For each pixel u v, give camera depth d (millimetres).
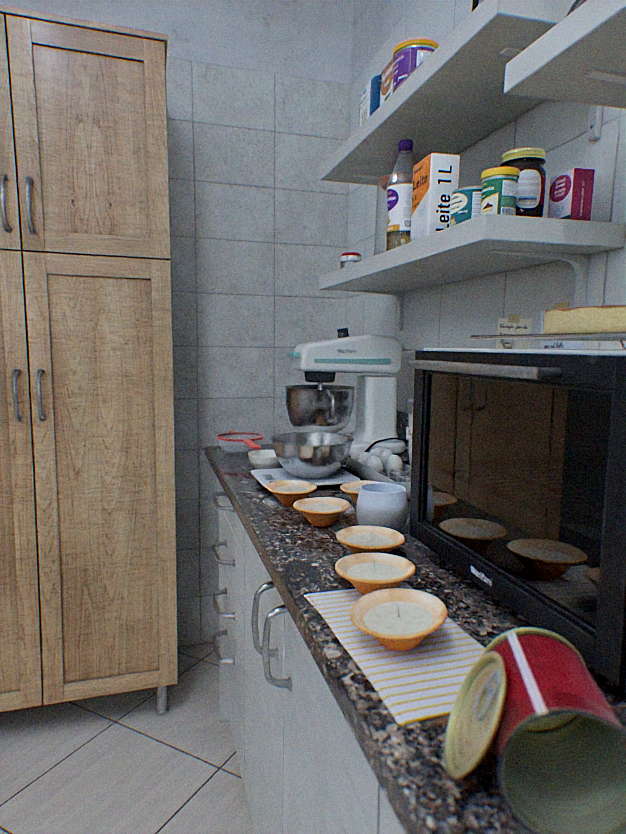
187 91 2109
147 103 1641
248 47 2149
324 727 747
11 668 1740
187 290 2194
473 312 1458
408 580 784
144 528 1794
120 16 2025
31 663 1746
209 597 2370
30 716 1930
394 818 537
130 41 1612
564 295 1145
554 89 859
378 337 1668
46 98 1580
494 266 1237
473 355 717
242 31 2137
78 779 1659
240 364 2284
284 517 1060
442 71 1065
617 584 508
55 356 1664
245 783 1397
